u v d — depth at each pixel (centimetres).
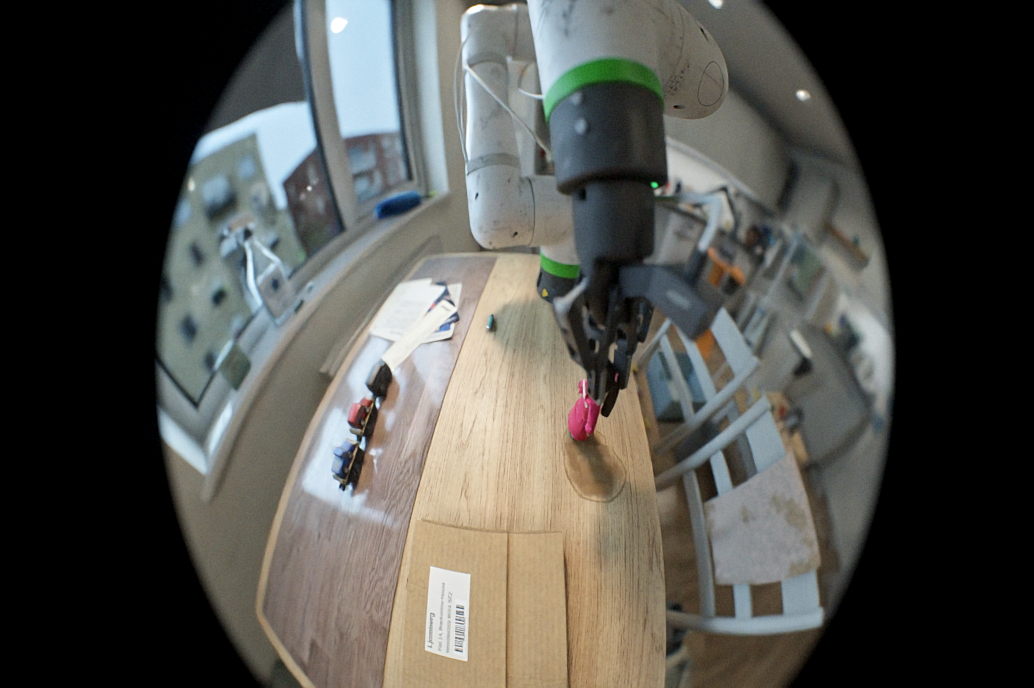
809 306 32.4
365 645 9.6
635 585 16.8
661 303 10.4
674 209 133.4
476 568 16.3
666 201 11.6
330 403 30.5
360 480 23.2
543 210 33.9
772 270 59.5
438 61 54.9
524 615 13.8
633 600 15.7
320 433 26.3
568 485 25.6
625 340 19.5
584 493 24.8
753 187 98.4
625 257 12.4
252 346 21.9
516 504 24.1
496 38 18.7
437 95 67.1
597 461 27.5
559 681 9.2
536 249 188.9
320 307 38.3
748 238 126.7
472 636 11.9
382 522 20.3
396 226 64.5
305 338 33.9
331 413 29.2
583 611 15.8
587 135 8.9
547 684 9.1
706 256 7.6
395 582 16.0
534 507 23.9
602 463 27.2
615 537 20.9
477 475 26.3
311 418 36.0
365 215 63.4
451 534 18.2
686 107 9.5
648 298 11.3
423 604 13.2
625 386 20.7
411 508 22.3
